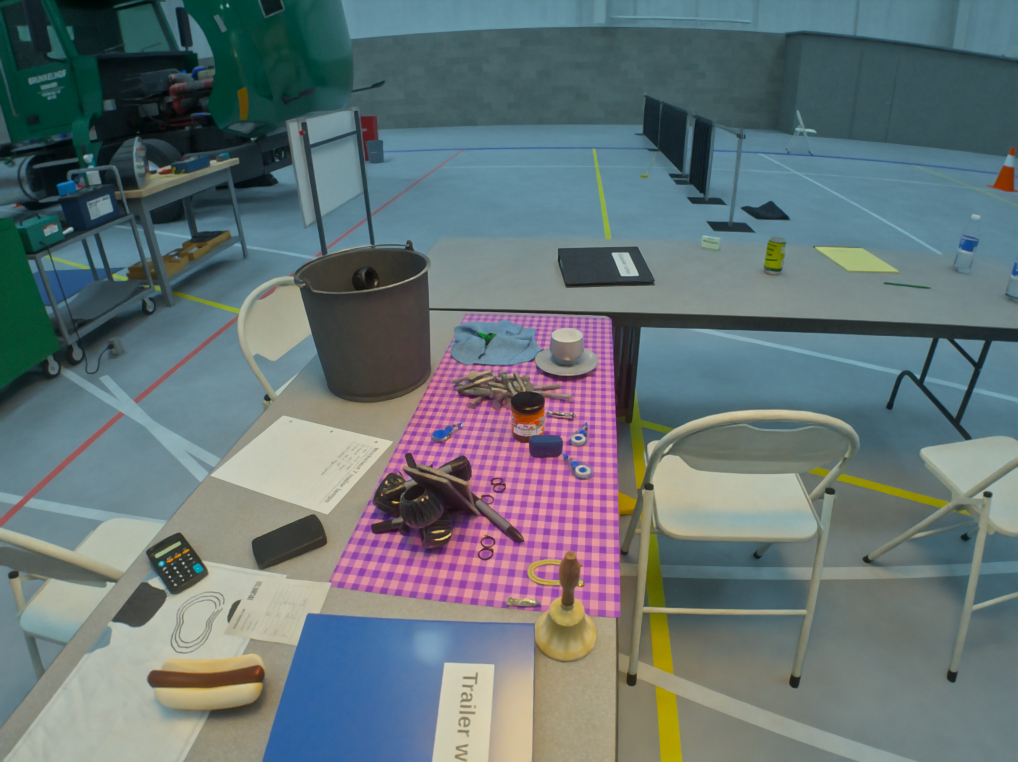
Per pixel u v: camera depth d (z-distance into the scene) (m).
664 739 1.213
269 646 0.682
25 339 2.627
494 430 1.103
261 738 0.571
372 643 0.640
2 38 5.298
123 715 0.577
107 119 5.964
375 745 0.543
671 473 1.416
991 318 1.517
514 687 0.594
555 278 1.853
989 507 1.157
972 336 1.517
